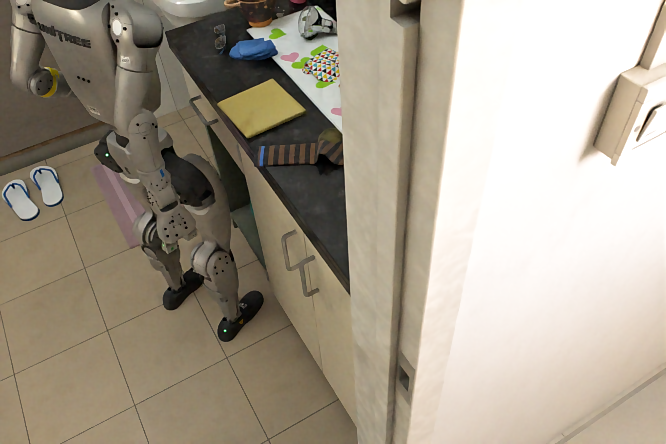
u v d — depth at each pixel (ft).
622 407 5.441
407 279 1.867
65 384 5.905
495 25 1.153
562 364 3.452
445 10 1.120
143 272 6.788
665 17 1.498
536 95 1.467
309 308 4.842
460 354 2.435
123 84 3.568
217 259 5.246
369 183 1.815
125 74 3.539
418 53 1.265
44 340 6.258
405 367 2.255
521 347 2.810
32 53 3.997
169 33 5.110
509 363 2.883
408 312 1.984
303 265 3.955
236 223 6.852
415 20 1.219
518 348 2.796
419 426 2.645
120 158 4.503
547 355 3.148
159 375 5.914
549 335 2.919
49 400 5.800
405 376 2.409
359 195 1.934
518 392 3.353
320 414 5.555
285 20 5.139
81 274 6.818
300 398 5.671
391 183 1.574
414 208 1.604
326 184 3.786
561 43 1.378
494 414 3.404
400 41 1.234
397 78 1.310
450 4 1.099
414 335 2.026
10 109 7.439
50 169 7.786
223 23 5.171
